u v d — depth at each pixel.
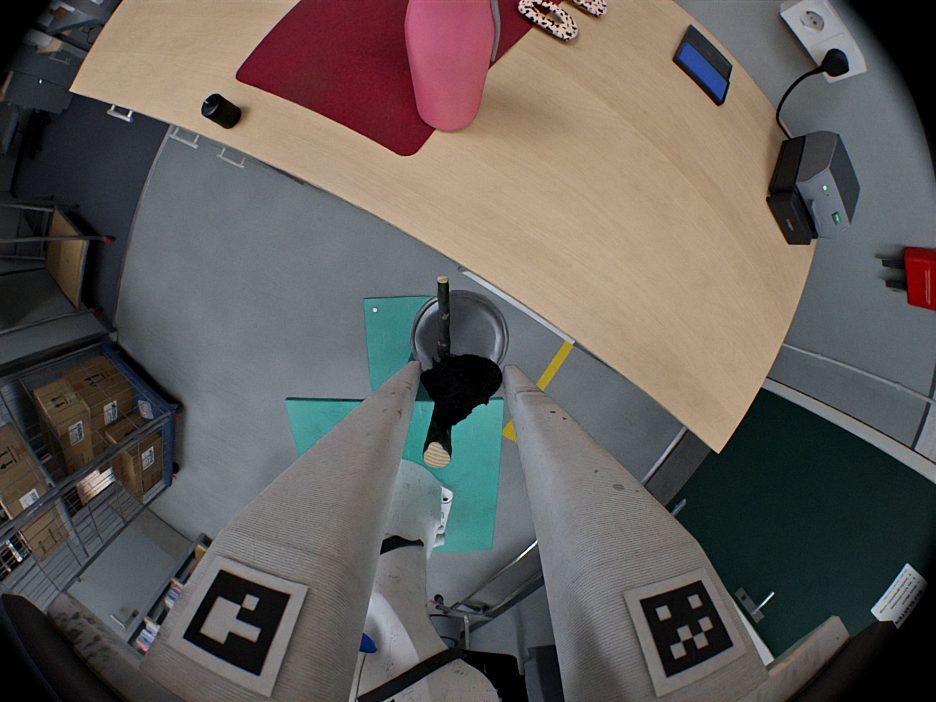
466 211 0.311
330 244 1.154
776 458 0.810
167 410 1.171
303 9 0.213
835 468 0.497
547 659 0.835
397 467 0.059
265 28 0.220
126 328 1.205
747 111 0.248
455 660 0.182
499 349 0.136
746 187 0.290
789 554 0.521
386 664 0.162
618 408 1.378
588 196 0.306
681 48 0.224
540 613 1.498
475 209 0.311
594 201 0.308
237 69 0.238
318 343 1.263
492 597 1.792
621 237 0.319
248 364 1.282
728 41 0.193
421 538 0.337
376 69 0.255
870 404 0.403
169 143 0.942
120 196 0.982
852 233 0.250
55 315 0.812
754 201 0.295
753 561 0.658
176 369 1.282
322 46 0.239
